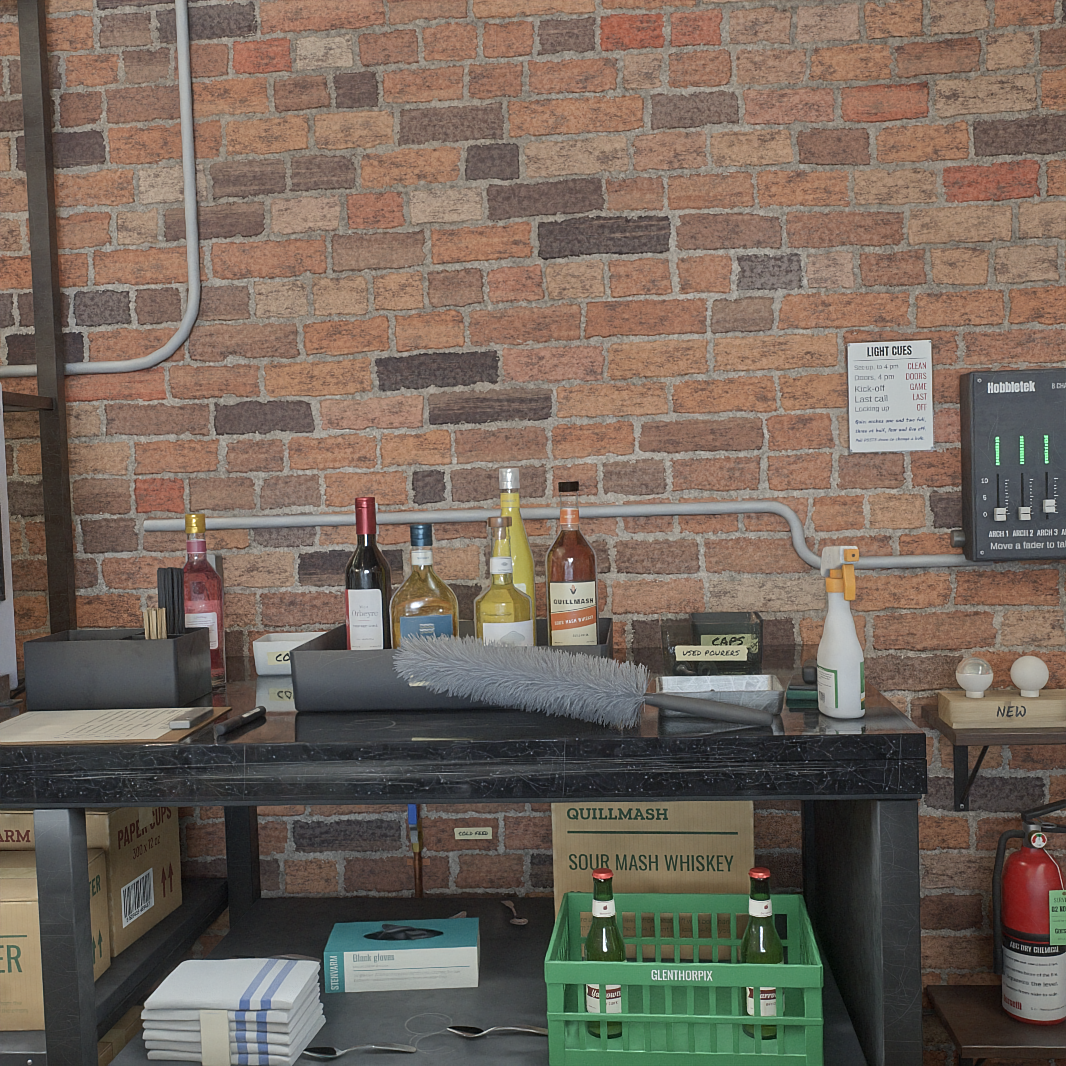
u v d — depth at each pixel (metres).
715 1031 1.599
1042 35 2.183
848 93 2.217
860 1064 1.617
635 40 2.245
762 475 2.264
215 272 2.335
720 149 2.241
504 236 2.284
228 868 2.335
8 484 2.391
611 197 2.263
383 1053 1.694
